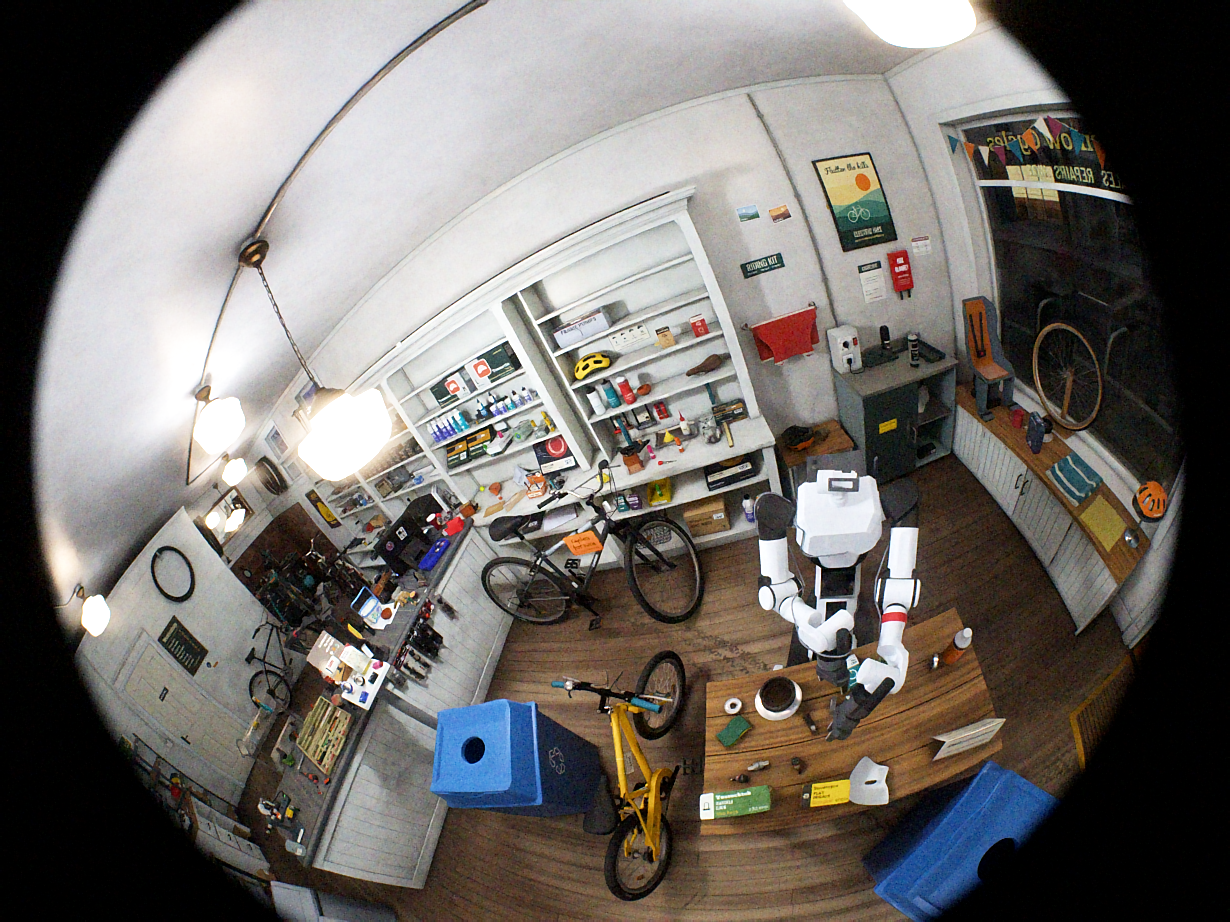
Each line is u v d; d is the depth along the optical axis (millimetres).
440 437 2725
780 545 975
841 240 1730
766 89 1272
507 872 853
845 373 2077
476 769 937
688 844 870
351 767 978
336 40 216
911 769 435
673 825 992
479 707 1191
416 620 1867
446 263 2213
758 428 2132
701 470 2522
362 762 1062
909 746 503
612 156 1719
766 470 2192
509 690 2117
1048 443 918
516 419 2836
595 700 1844
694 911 503
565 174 1814
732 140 1542
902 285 1746
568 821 1145
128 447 631
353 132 606
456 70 586
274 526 4709
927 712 551
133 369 446
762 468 2227
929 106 775
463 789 832
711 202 1802
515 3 370
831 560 928
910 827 359
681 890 636
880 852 356
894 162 1307
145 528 1402
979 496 1518
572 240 1745
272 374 2237
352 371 2819
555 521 2778
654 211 1645
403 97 589
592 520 2041
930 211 1406
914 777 406
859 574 1005
